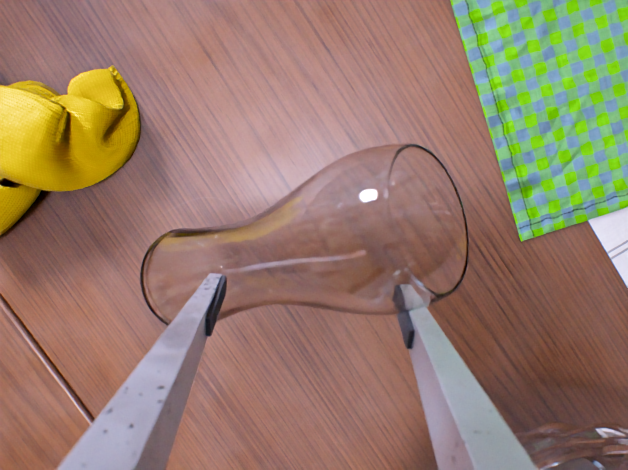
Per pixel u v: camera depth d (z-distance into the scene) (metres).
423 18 0.333
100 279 0.360
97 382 0.371
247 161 0.348
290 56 0.338
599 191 0.344
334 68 0.338
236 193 0.351
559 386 0.366
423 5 0.332
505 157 0.343
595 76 0.334
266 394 0.370
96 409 0.374
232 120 0.344
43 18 0.337
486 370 0.365
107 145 0.326
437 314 0.360
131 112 0.340
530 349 0.362
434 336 0.164
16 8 0.336
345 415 0.371
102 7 0.335
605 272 0.354
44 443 0.378
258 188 0.350
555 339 0.361
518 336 0.361
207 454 0.377
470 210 0.350
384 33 0.335
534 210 0.348
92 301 0.363
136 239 0.356
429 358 0.152
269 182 0.349
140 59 0.340
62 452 0.379
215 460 0.378
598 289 0.356
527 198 0.347
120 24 0.337
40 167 0.304
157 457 0.119
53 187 0.315
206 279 0.192
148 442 0.110
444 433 0.132
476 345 0.362
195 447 0.376
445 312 0.360
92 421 0.376
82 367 0.369
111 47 0.339
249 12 0.334
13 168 0.302
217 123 0.344
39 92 0.334
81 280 0.361
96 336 0.366
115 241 0.356
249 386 0.369
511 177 0.345
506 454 0.114
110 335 0.366
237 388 0.370
